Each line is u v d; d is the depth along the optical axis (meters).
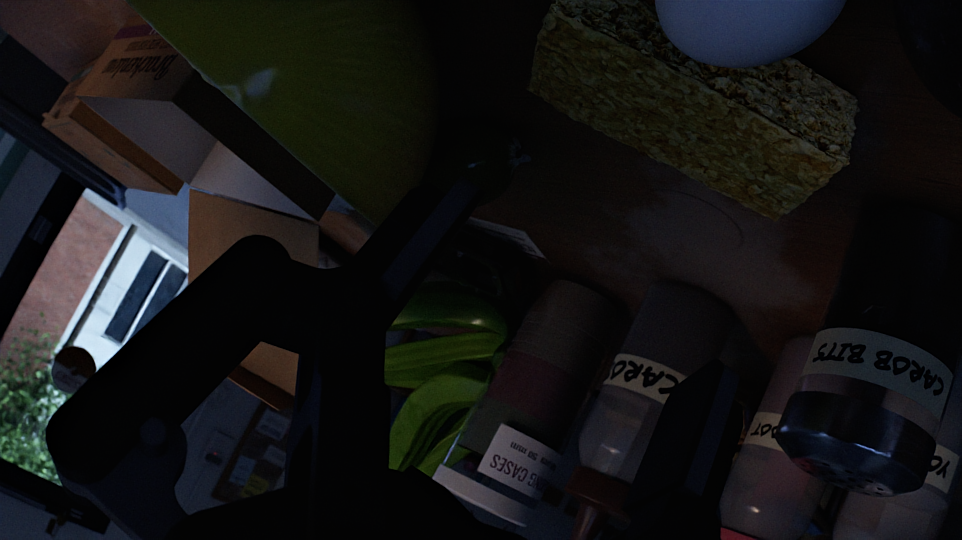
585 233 0.457
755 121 0.218
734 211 0.340
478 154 0.361
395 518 0.125
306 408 0.137
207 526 0.112
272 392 0.486
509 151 0.370
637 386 0.429
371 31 0.234
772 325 0.440
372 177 0.246
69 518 2.959
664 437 0.174
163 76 0.385
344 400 0.127
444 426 0.715
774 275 0.378
